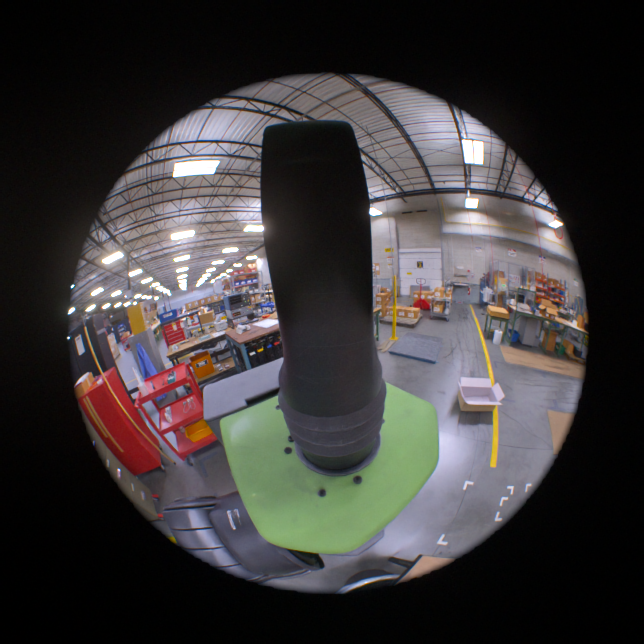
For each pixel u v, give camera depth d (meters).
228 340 1.656
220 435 0.164
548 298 2.546
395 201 7.007
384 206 7.544
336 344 0.057
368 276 0.055
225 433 0.119
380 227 8.262
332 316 0.054
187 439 1.111
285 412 0.080
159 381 0.969
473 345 2.782
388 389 0.165
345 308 0.054
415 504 0.682
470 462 0.822
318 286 0.051
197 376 2.247
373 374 0.070
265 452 0.105
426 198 5.841
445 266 6.721
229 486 0.894
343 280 0.051
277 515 0.056
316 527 0.051
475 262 5.537
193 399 1.296
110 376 0.533
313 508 0.063
